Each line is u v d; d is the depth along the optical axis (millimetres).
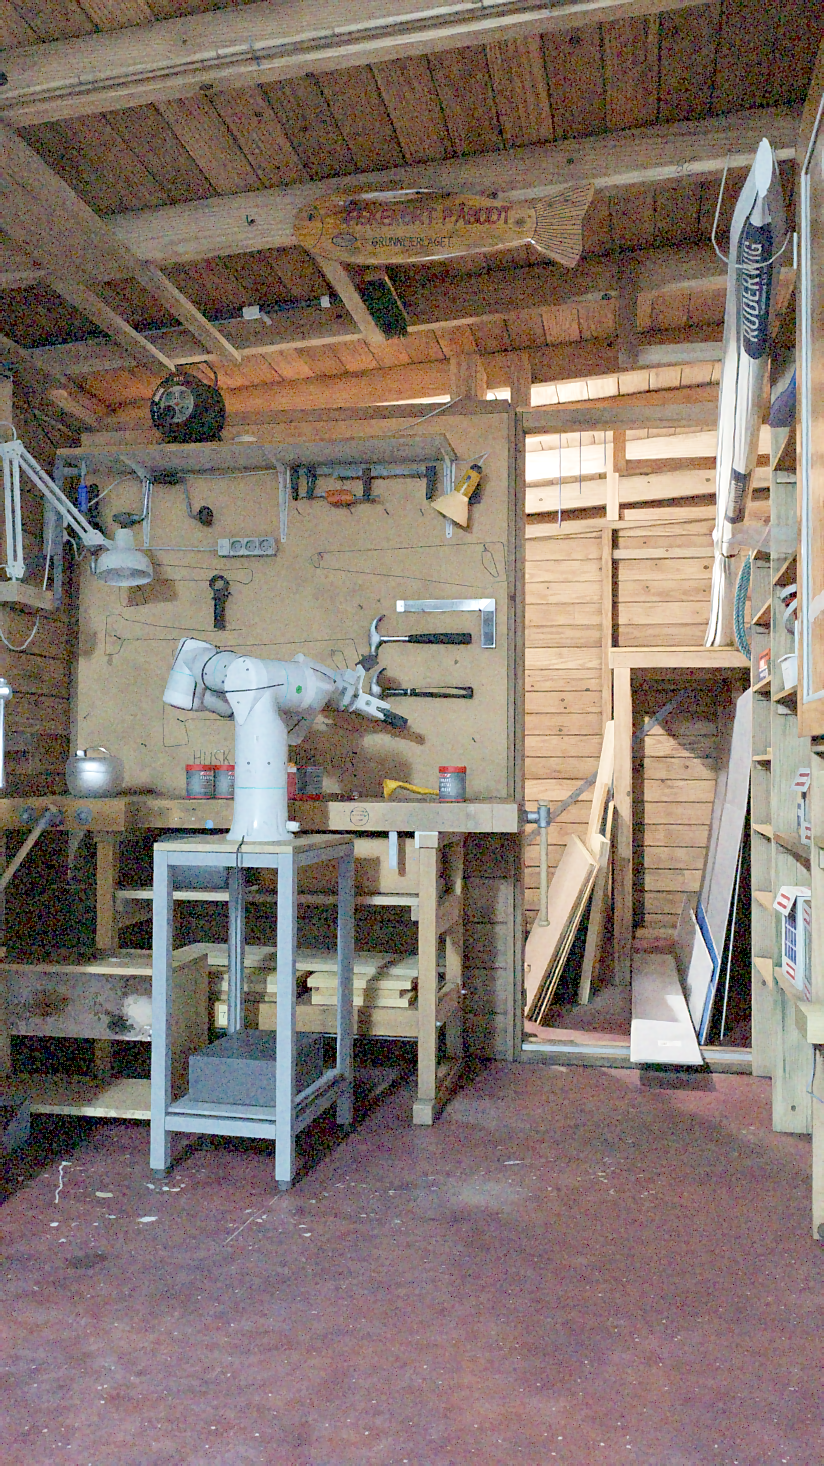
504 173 2785
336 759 3901
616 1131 3053
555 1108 3256
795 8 2341
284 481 3940
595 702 6682
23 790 3777
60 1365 1850
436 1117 3167
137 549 4044
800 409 2367
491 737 3814
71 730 4081
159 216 2934
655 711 6622
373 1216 2468
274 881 3345
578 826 6679
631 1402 1750
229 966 3120
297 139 2683
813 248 2255
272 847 2645
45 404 3798
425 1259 2254
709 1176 2720
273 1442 1642
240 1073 2734
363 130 2665
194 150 2698
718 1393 1777
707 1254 2284
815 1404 1747
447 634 3820
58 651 4005
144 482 4014
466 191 2800
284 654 3942
